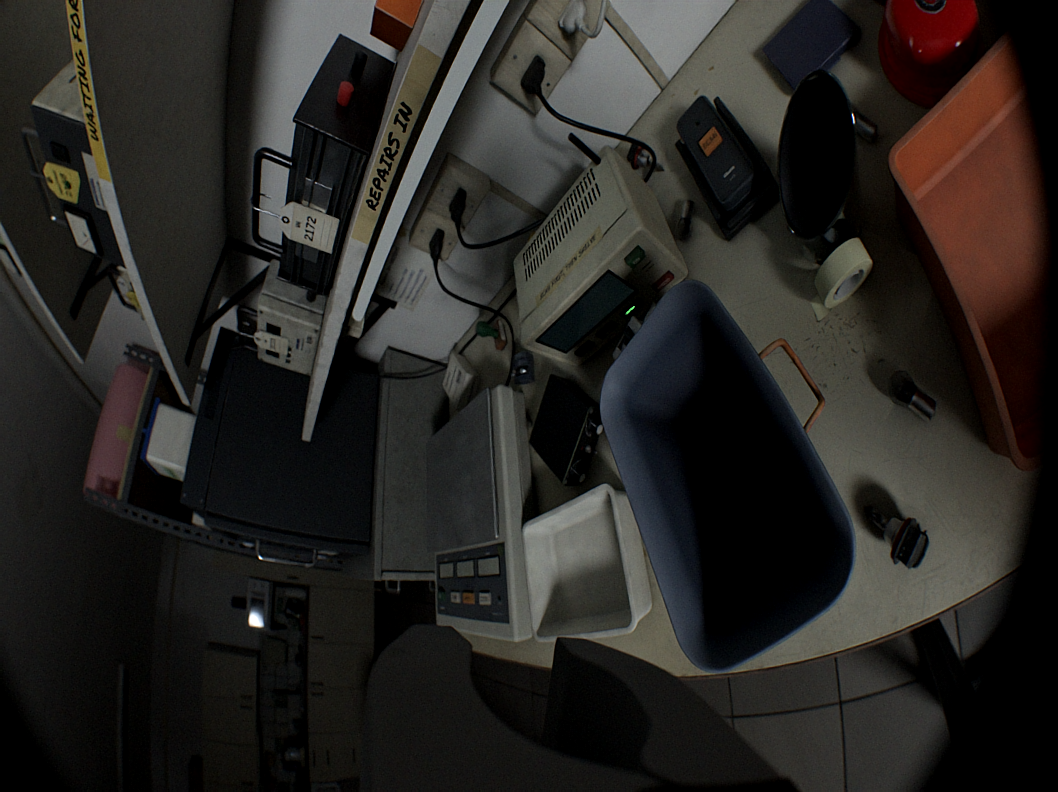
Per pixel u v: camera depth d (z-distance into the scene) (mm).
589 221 375
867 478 164
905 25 118
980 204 89
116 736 968
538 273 444
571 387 481
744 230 313
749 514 250
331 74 280
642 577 320
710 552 220
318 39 375
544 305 419
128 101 176
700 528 234
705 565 209
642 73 442
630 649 319
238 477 572
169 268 344
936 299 129
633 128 495
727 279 325
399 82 205
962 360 101
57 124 148
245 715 2095
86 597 1020
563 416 464
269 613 2700
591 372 487
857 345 192
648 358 274
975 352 81
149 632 1916
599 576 384
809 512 201
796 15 246
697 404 328
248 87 396
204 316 530
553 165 561
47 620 617
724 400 302
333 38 378
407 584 2787
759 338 282
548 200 615
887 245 173
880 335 174
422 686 56
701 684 732
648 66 426
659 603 309
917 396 131
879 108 176
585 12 331
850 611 146
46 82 174
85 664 857
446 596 573
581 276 370
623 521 342
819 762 356
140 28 158
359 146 267
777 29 280
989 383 65
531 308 442
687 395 314
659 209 401
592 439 442
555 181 586
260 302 462
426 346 940
